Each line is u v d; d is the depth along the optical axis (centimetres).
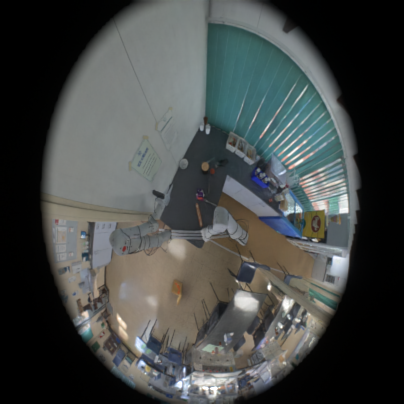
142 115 32.2
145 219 71.5
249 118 82.2
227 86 64.4
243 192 126.3
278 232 156.1
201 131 120.4
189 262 162.2
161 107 42.1
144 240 41.5
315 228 56.7
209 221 97.1
